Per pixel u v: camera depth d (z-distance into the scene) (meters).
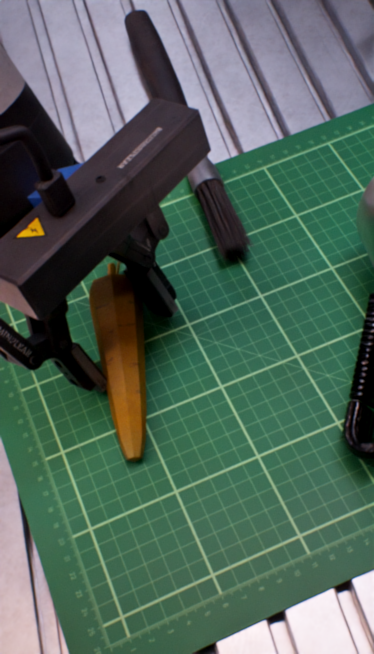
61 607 0.425
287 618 0.415
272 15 0.667
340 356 0.490
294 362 0.490
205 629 0.413
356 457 0.455
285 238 0.541
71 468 0.465
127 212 0.368
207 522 0.441
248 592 0.420
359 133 0.586
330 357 0.490
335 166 0.572
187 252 0.542
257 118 0.606
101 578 0.430
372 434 0.451
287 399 0.477
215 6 0.678
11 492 0.463
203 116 0.612
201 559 0.431
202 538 0.437
